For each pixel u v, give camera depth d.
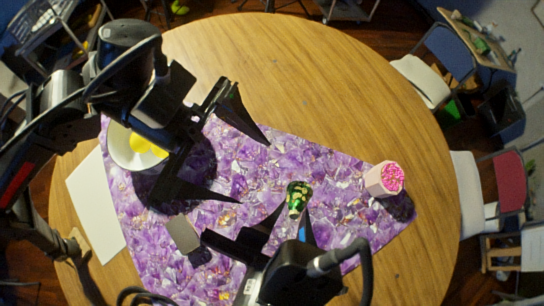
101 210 0.515
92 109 0.159
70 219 0.502
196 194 0.214
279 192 0.534
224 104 0.231
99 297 0.443
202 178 0.541
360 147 0.569
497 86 1.307
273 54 0.652
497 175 0.709
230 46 0.662
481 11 1.027
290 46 0.664
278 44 0.666
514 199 0.558
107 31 0.128
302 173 0.547
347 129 0.583
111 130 0.492
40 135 0.130
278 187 0.537
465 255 1.124
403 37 1.749
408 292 0.455
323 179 0.544
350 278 0.476
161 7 1.812
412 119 0.599
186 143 0.230
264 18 0.706
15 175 0.131
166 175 0.198
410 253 0.487
